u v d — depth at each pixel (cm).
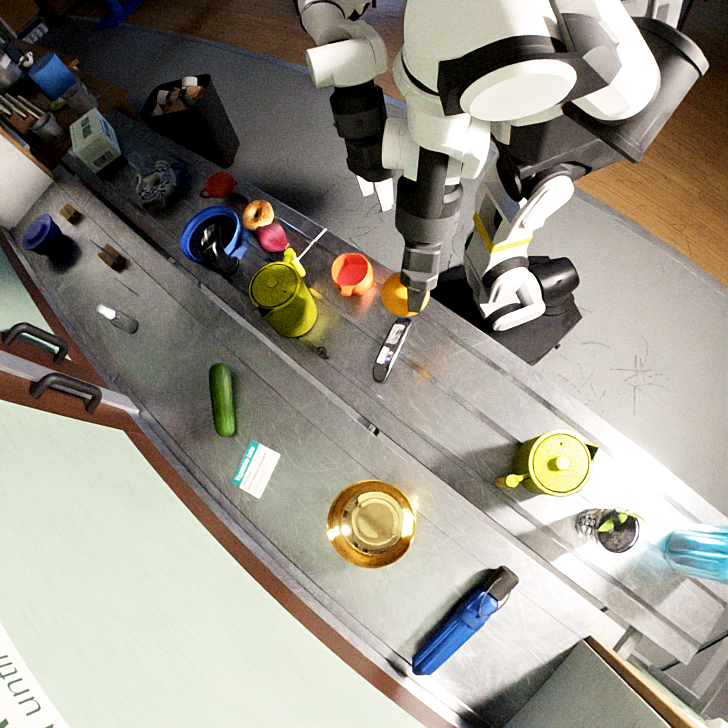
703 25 207.8
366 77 56.9
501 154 75.3
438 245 57.5
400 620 67.0
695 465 140.1
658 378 152.9
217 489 79.5
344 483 75.8
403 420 87.7
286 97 236.0
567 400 83.0
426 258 57.6
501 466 81.8
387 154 46.7
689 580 66.9
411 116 35.5
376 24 247.5
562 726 45.3
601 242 174.0
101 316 97.5
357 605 69.0
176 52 283.0
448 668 63.0
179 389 87.3
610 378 157.0
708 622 63.3
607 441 79.0
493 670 61.5
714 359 149.8
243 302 103.0
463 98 23.2
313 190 208.6
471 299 159.1
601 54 19.6
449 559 68.8
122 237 104.1
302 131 223.6
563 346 164.3
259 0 287.9
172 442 84.0
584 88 23.0
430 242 55.1
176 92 189.6
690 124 184.4
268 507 76.8
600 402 155.2
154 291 96.2
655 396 151.2
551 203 78.3
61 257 107.5
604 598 70.1
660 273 164.9
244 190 114.2
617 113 31.2
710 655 115.9
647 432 148.1
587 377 159.0
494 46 19.7
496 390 86.3
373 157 65.4
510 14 18.9
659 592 67.9
